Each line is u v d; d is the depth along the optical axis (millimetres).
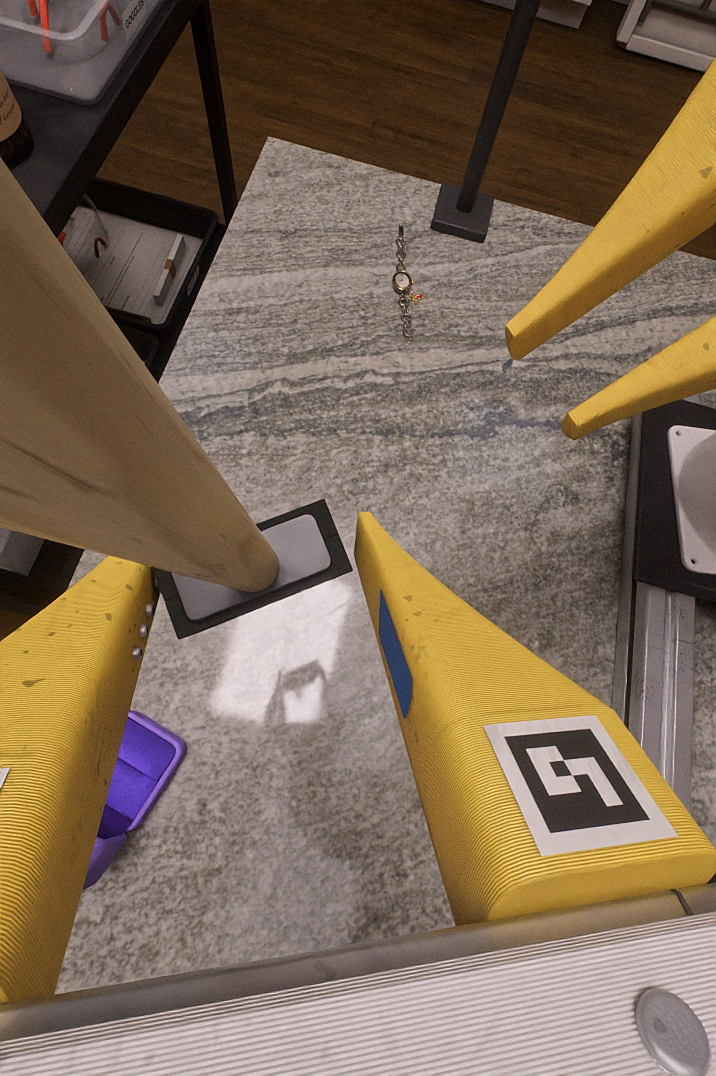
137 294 819
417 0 1969
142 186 1540
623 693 395
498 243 550
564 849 58
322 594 411
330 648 398
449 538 437
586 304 111
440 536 437
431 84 1823
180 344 470
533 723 74
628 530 448
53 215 419
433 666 84
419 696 84
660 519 411
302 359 479
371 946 55
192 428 445
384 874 354
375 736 382
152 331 772
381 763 376
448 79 1842
